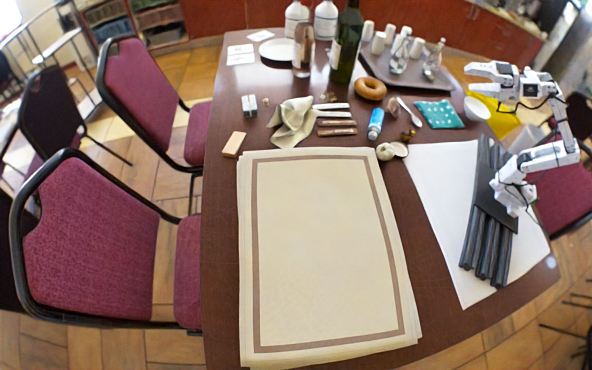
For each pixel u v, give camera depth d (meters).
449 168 0.551
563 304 1.008
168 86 0.865
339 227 0.432
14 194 1.192
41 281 0.255
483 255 0.424
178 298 0.623
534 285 0.397
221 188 0.491
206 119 0.959
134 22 1.629
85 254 0.378
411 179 0.526
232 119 0.592
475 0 1.684
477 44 2.271
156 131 0.746
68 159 0.373
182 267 0.667
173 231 1.197
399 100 0.668
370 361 0.341
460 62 2.464
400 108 0.652
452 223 0.475
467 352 0.935
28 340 0.715
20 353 0.645
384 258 0.405
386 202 0.461
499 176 0.442
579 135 1.089
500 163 0.538
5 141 0.548
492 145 0.596
